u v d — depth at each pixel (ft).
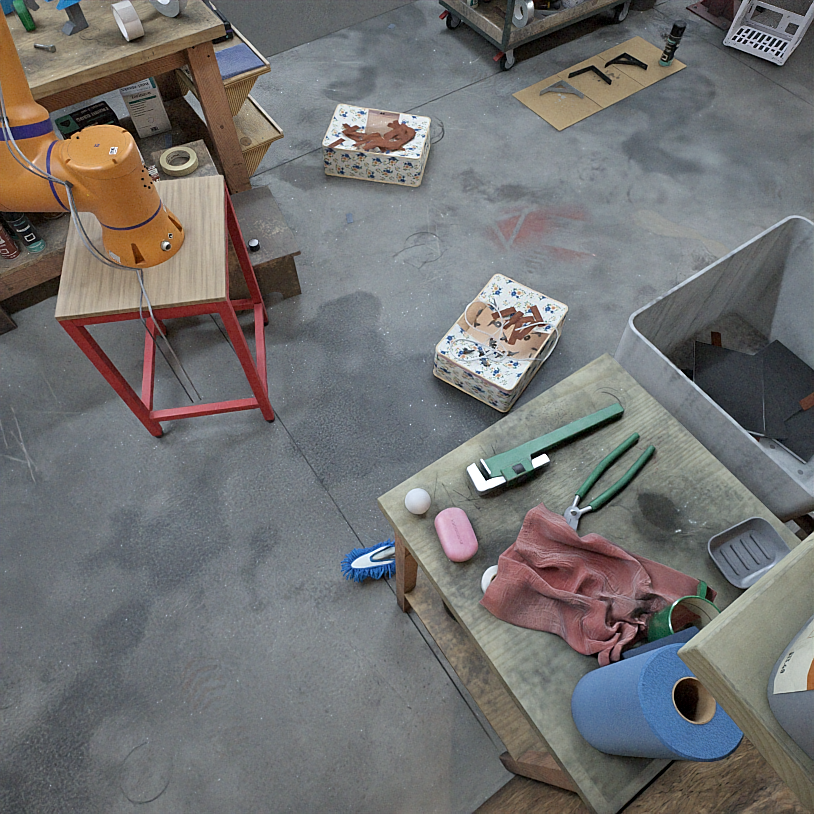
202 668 5.437
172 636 5.571
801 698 1.198
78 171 4.179
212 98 6.604
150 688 5.352
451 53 10.287
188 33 5.869
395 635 5.592
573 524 3.184
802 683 1.201
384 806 4.931
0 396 6.835
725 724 1.941
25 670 5.417
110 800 4.936
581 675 2.851
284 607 5.708
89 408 6.767
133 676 5.399
